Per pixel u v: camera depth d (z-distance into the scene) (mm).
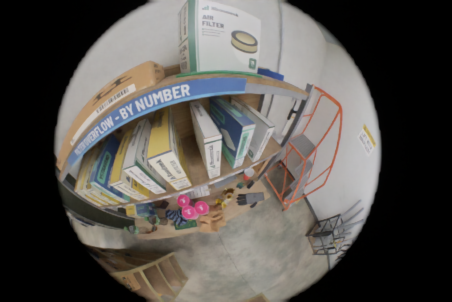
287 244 814
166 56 200
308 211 1124
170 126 243
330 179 747
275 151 450
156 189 282
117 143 281
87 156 172
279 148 464
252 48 144
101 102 61
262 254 804
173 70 253
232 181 796
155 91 92
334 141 643
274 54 288
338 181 578
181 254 833
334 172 674
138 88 93
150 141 197
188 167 393
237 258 817
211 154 253
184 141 493
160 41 138
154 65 94
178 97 113
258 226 1162
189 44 97
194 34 82
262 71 227
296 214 1163
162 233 478
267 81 140
